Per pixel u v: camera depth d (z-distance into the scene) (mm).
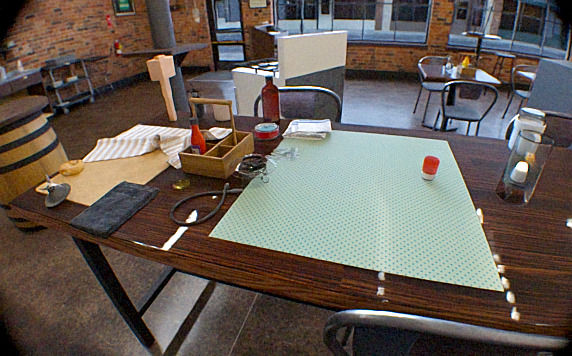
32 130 1765
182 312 1450
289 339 1319
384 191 768
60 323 1356
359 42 5843
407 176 831
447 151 966
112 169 920
